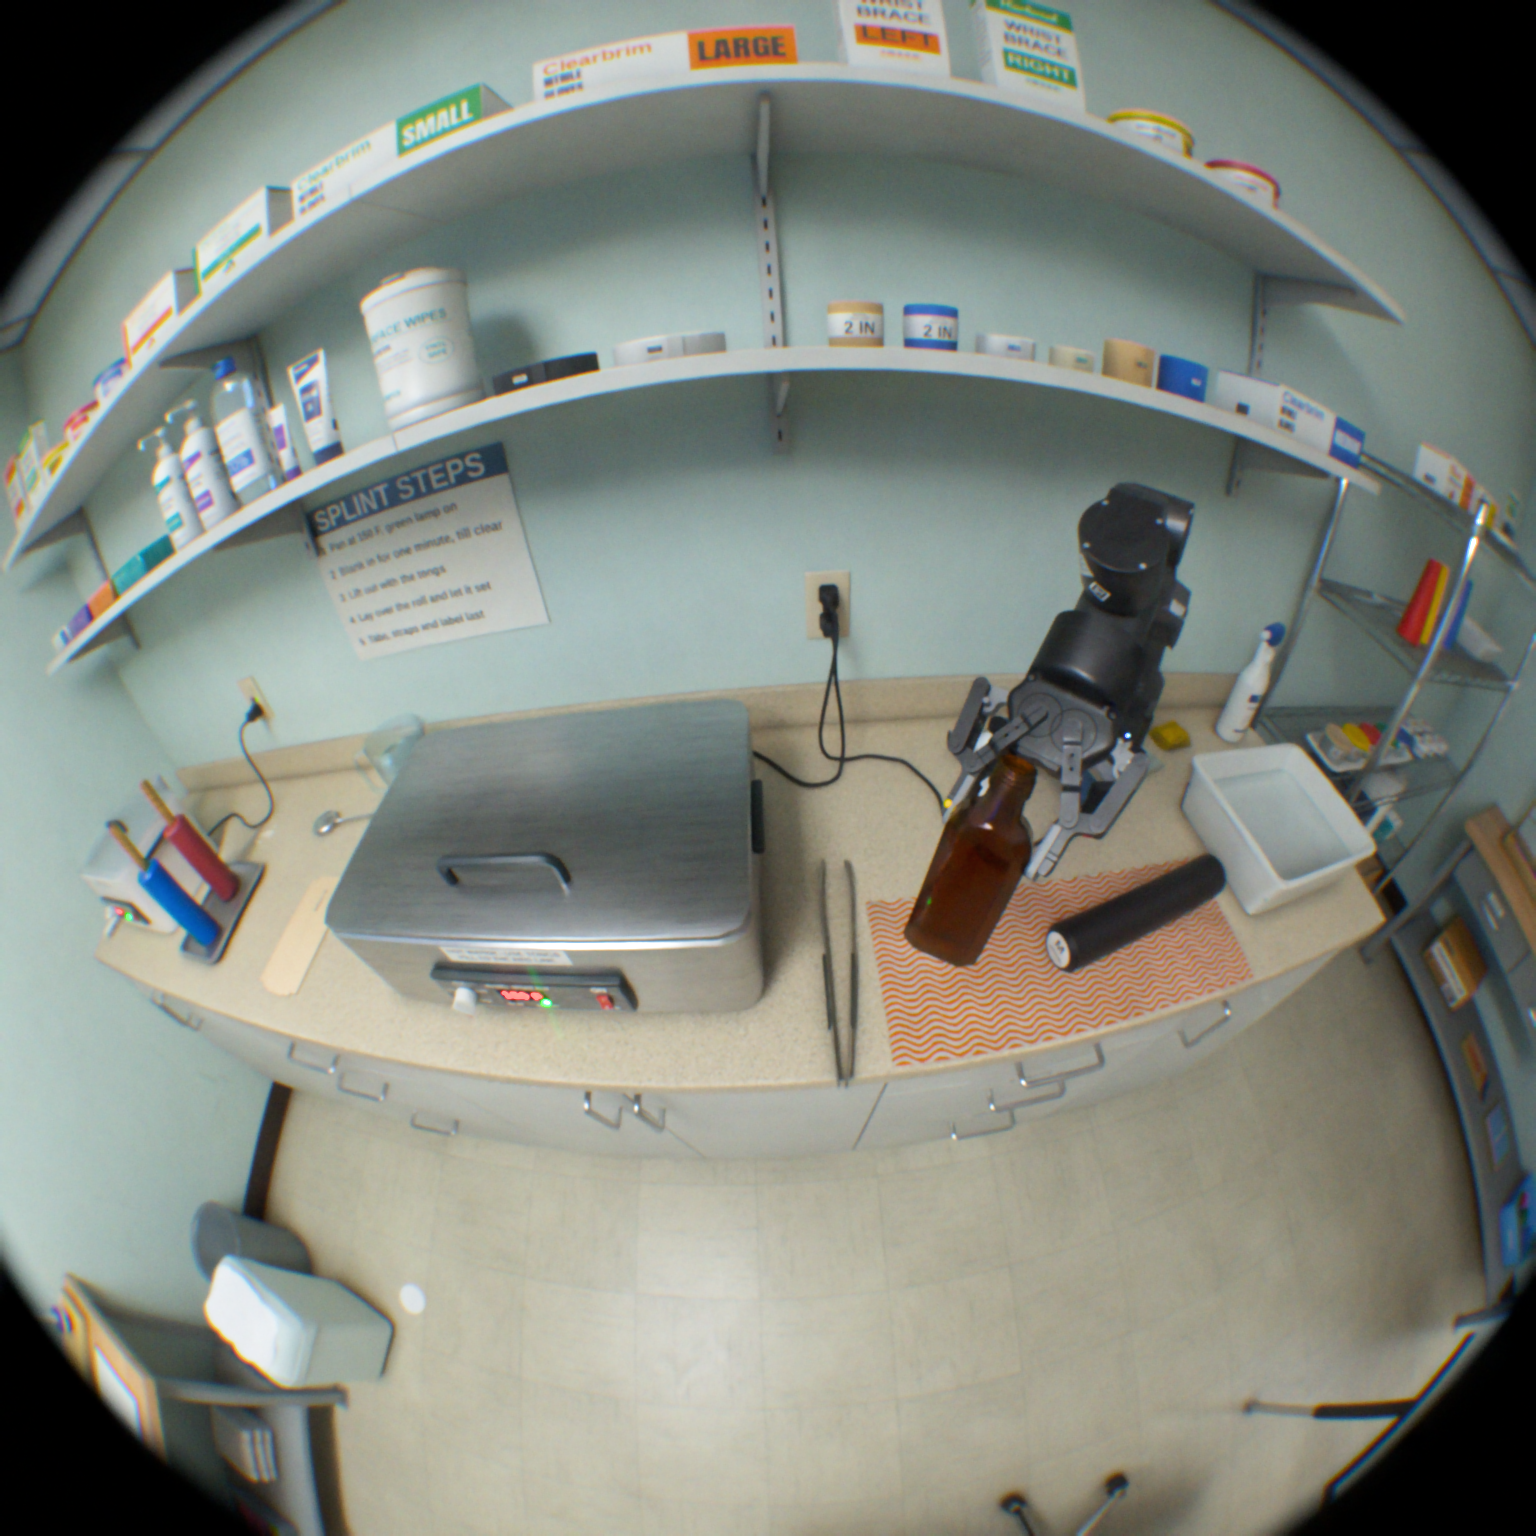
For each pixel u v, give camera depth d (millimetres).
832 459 658
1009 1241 926
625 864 525
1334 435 358
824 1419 639
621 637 837
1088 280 445
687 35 149
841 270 476
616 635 833
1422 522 542
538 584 757
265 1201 860
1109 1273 794
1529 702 503
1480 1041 568
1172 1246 790
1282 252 236
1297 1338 390
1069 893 654
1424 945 952
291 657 785
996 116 210
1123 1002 531
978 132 251
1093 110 237
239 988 570
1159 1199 900
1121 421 586
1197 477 627
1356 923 514
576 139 250
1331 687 911
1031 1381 630
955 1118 877
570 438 614
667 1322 842
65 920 476
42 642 409
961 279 474
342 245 276
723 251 455
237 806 911
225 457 378
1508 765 639
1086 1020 524
